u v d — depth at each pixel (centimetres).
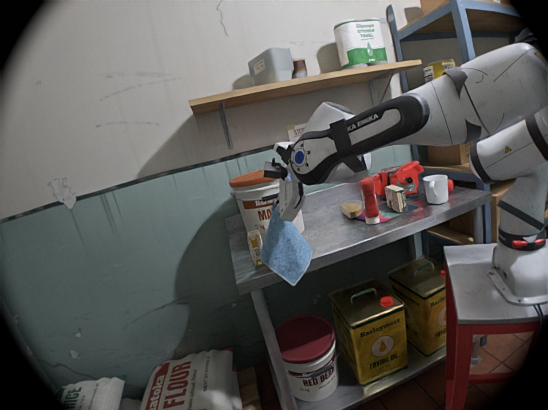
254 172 114.1
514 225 58.3
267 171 63.7
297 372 96.3
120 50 103.3
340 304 107.2
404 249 151.1
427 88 35.4
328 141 43.7
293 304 139.0
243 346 135.8
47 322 110.4
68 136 103.2
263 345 138.5
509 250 59.6
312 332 106.6
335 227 99.7
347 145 41.0
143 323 121.8
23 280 105.4
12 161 98.2
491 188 118.5
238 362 136.6
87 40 99.3
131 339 121.4
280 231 73.5
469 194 97.8
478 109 31.3
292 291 137.8
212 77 113.8
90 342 116.7
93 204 109.5
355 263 144.4
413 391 110.0
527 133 46.0
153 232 117.3
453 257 80.9
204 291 126.7
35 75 95.8
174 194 117.1
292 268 74.9
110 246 113.5
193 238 121.9
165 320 124.1
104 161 108.2
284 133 124.9
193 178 118.1
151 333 123.4
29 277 106.0
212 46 111.9
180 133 114.1
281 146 64.2
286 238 73.9
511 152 51.1
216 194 121.5
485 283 64.7
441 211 89.6
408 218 91.3
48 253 107.2
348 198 133.7
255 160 123.5
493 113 30.5
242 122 119.6
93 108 104.1
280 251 73.9
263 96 108.2
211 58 112.5
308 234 99.2
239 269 84.1
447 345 94.4
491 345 118.2
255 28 114.9
